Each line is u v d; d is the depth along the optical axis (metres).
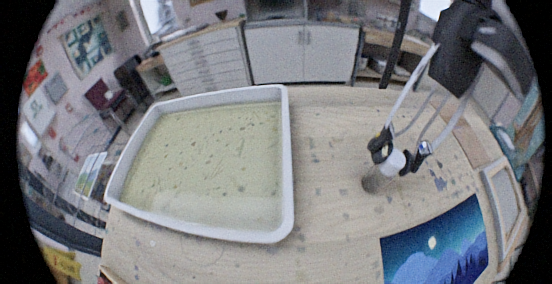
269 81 1.722
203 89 1.676
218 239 0.194
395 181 0.228
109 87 1.275
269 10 1.363
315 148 0.290
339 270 0.154
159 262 0.156
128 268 0.129
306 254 0.176
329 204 0.220
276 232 0.150
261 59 1.495
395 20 1.295
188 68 1.426
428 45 1.141
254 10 1.347
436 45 0.076
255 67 1.571
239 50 1.330
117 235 0.169
